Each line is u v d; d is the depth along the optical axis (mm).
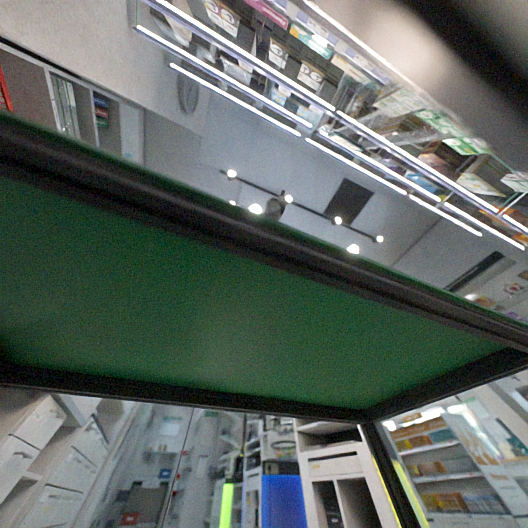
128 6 654
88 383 507
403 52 68
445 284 2186
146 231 253
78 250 270
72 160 168
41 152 158
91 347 433
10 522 1026
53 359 464
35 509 1146
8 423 832
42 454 1241
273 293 333
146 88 872
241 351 458
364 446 1212
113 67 675
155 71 892
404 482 1260
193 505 3182
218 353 462
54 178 177
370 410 741
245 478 2191
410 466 3180
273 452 1914
